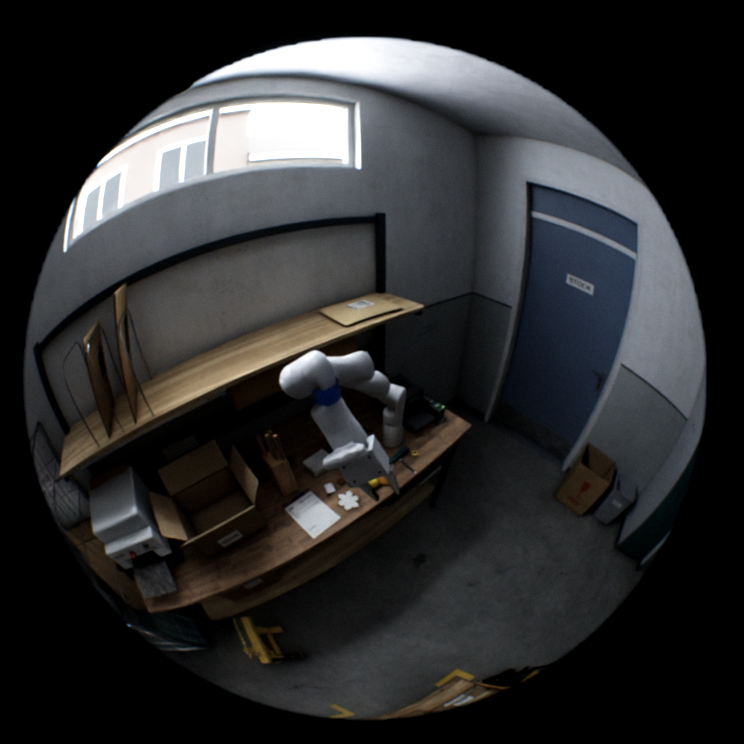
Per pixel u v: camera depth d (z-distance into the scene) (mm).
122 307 583
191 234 772
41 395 372
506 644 804
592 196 936
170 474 869
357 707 444
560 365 1912
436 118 1107
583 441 1784
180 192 634
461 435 1393
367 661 889
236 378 864
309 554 1461
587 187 924
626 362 1262
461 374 2764
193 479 920
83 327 552
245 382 999
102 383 601
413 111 993
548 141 896
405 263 1603
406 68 463
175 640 452
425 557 1598
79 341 552
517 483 2037
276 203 944
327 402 515
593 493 1433
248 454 1297
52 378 442
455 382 2791
